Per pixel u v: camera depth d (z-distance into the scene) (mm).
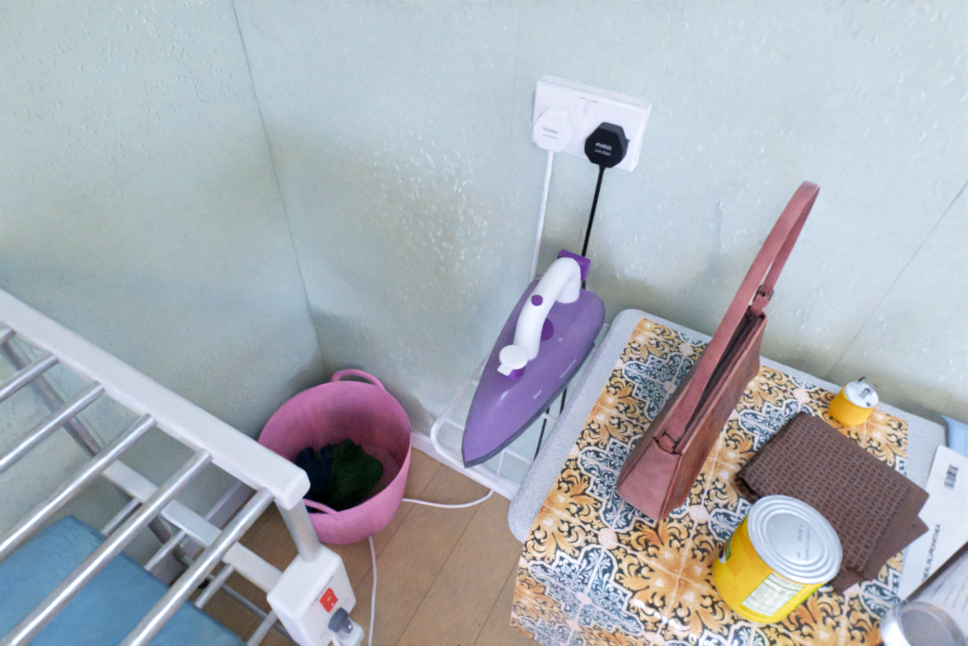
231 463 514
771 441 668
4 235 798
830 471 646
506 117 844
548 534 594
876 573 568
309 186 1177
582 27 711
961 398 761
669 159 759
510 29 759
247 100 1075
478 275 1086
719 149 719
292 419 1494
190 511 929
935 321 716
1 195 777
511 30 759
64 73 790
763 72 643
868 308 749
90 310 952
